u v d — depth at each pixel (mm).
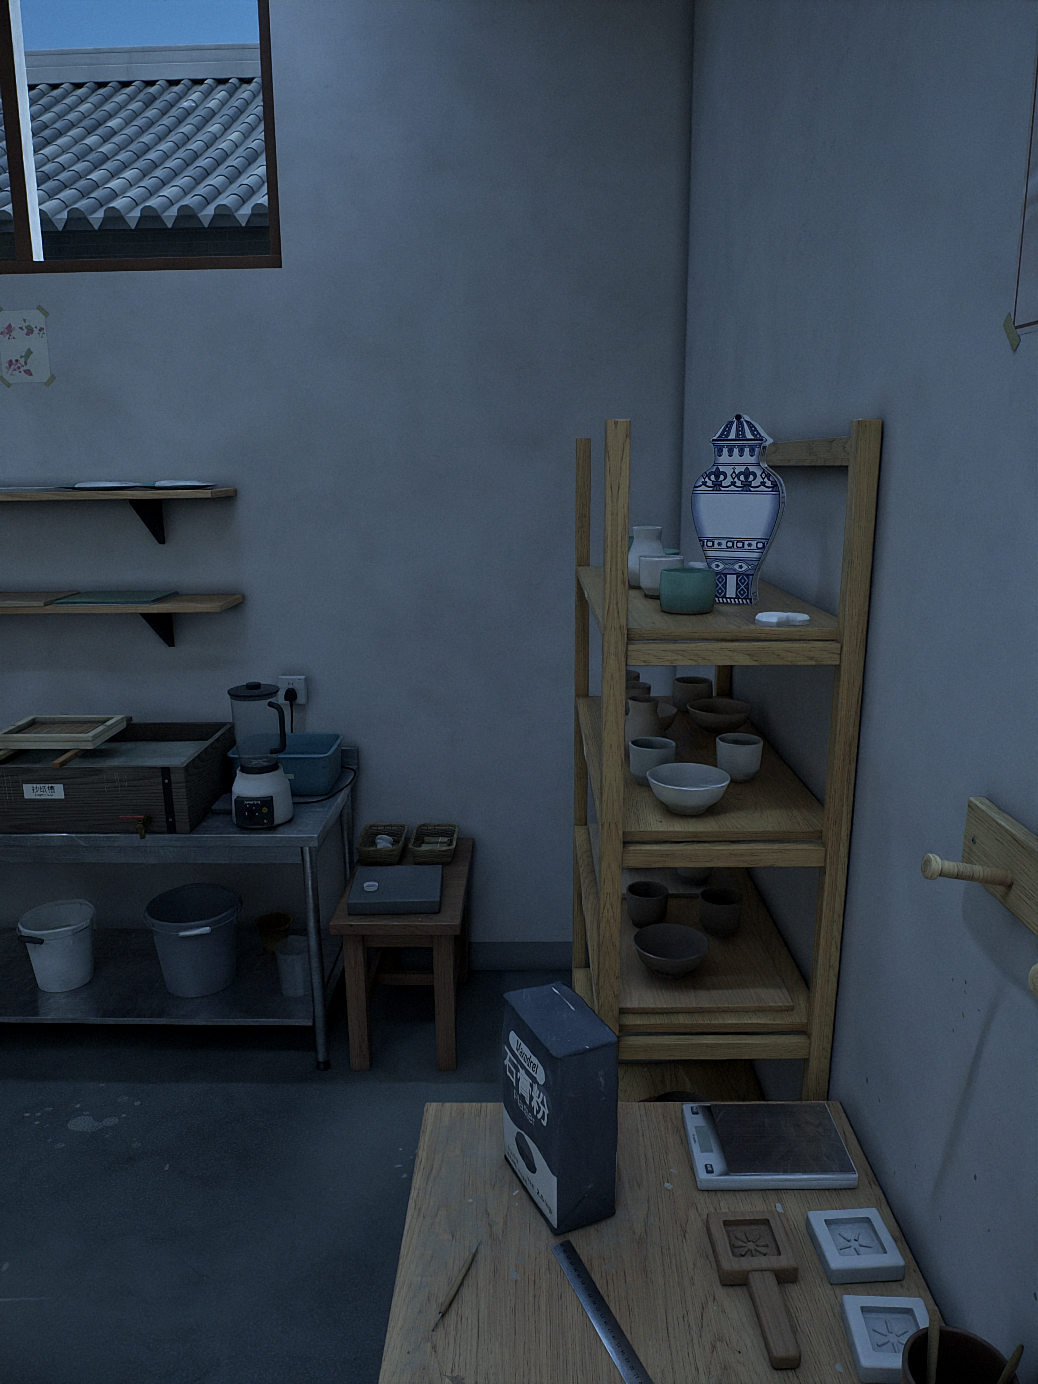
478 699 3096
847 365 1368
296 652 3062
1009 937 904
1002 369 911
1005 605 911
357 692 3093
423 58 2650
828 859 1367
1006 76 889
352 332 2829
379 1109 2600
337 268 2786
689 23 2624
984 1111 951
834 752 1332
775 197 1761
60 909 2988
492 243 2767
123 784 2525
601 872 1374
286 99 2677
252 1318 1944
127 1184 2317
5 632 3052
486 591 3012
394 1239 2153
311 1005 2802
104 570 3003
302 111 2685
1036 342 847
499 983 3241
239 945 3157
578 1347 1005
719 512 1524
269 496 2945
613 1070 1131
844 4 1350
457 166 2718
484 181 2727
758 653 1302
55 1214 2217
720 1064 1979
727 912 1684
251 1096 2653
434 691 3091
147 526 2877
